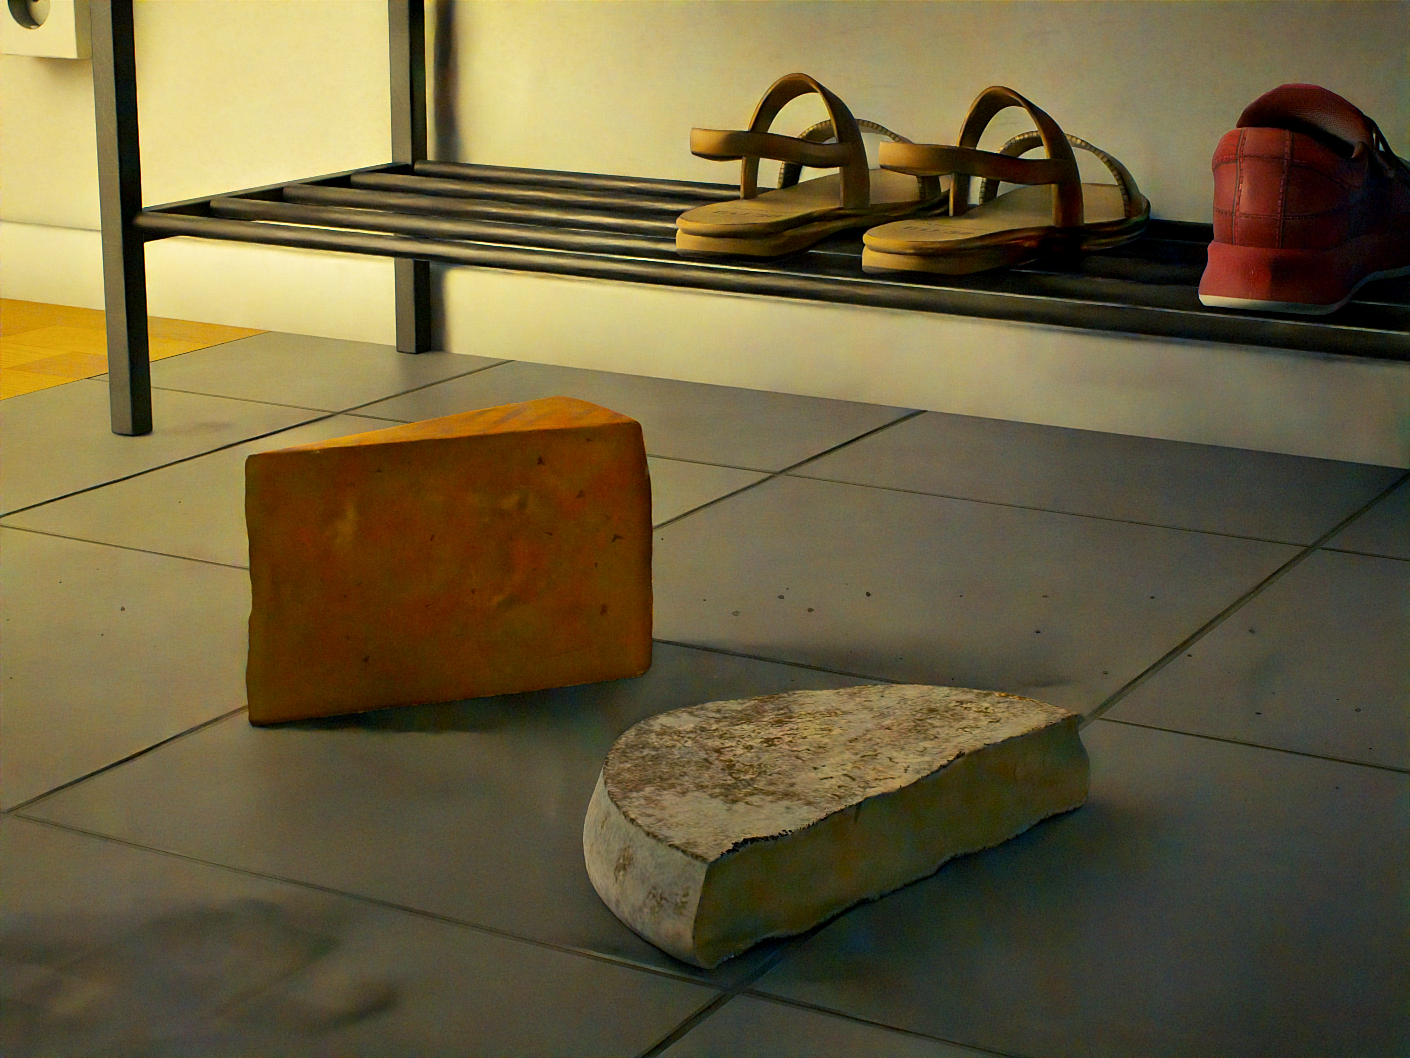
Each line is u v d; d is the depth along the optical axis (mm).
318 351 1800
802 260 1396
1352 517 1395
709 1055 784
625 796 876
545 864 926
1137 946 861
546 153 1741
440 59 1765
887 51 1607
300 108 1830
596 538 1104
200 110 1873
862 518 1382
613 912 864
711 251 1350
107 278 1533
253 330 1871
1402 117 1465
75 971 835
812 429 1581
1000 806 939
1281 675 1134
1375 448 1501
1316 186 1213
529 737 1052
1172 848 943
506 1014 810
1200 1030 802
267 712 1063
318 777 1008
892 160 1299
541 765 1022
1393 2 1454
